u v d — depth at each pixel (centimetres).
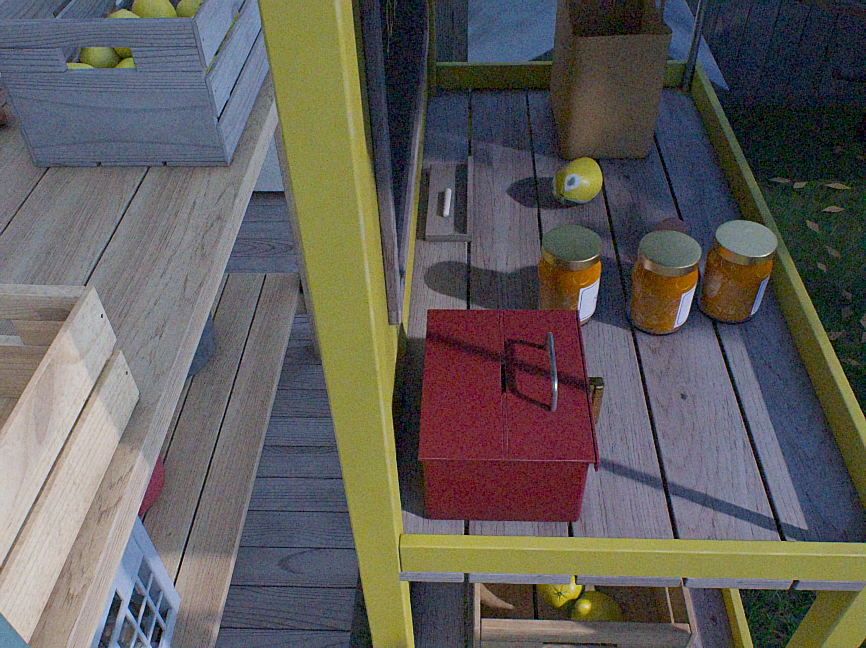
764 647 147.5
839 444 82.0
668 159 123.2
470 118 140.4
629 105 117.2
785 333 94.8
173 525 142.6
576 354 78.7
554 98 132.6
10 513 61.9
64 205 111.7
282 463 181.4
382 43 62.4
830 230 237.2
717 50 279.4
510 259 106.4
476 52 221.3
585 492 79.3
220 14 112.5
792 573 70.9
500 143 128.0
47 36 105.0
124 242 105.0
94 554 71.3
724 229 92.4
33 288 73.8
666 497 80.0
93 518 74.1
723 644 114.0
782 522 76.2
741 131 280.5
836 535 75.0
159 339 91.4
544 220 112.6
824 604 79.5
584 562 71.1
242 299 186.9
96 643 100.5
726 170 118.8
